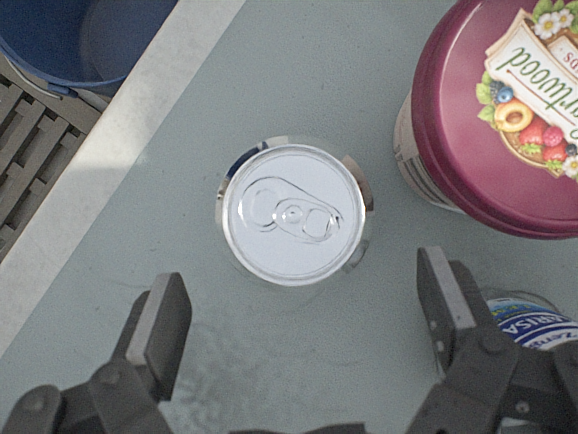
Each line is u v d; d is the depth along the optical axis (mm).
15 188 680
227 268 295
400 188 288
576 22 172
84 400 117
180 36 294
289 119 291
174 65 295
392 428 292
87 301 300
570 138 174
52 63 519
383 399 292
